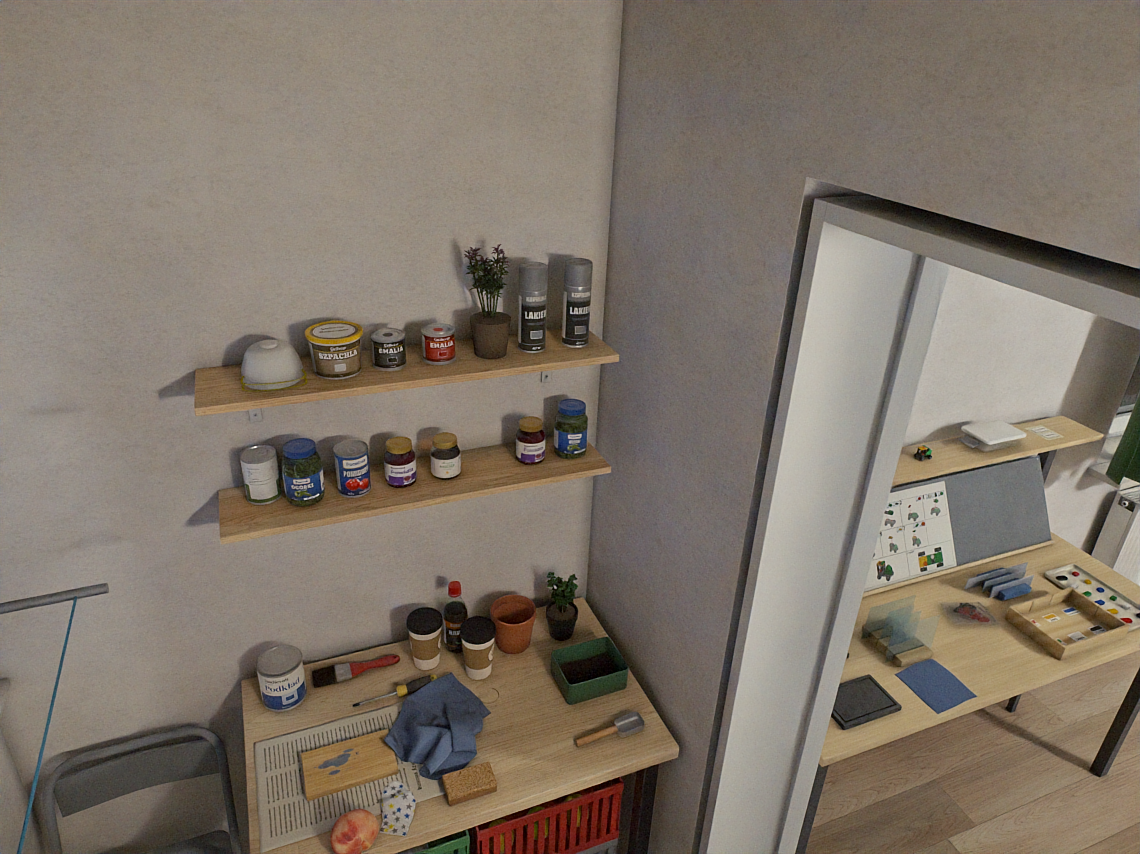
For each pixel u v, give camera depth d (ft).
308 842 5.305
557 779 5.810
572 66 5.480
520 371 5.623
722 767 5.650
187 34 4.557
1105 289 2.655
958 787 9.161
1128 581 8.846
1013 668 7.556
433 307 5.856
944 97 3.134
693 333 5.171
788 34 3.923
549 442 6.657
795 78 3.921
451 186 5.518
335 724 6.183
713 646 5.518
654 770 6.287
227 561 6.114
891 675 7.412
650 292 5.644
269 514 5.558
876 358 4.436
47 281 4.827
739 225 4.529
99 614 5.899
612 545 6.965
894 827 8.670
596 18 5.401
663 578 6.105
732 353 4.780
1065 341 8.948
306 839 5.323
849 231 3.966
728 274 4.701
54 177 4.611
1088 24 2.588
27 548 5.483
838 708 6.959
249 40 4.686
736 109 4.403
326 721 6.212
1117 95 2.535
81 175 4.657
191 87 4.676
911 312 4.335
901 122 3.349
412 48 5.042
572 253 6.102
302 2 4.705
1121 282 2.717
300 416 5.828
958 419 8.822
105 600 5.869
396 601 6.911
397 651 6.921
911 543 8.690
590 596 7.664
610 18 5.438
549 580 6.968
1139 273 2.832
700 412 5.230
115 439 5.390
